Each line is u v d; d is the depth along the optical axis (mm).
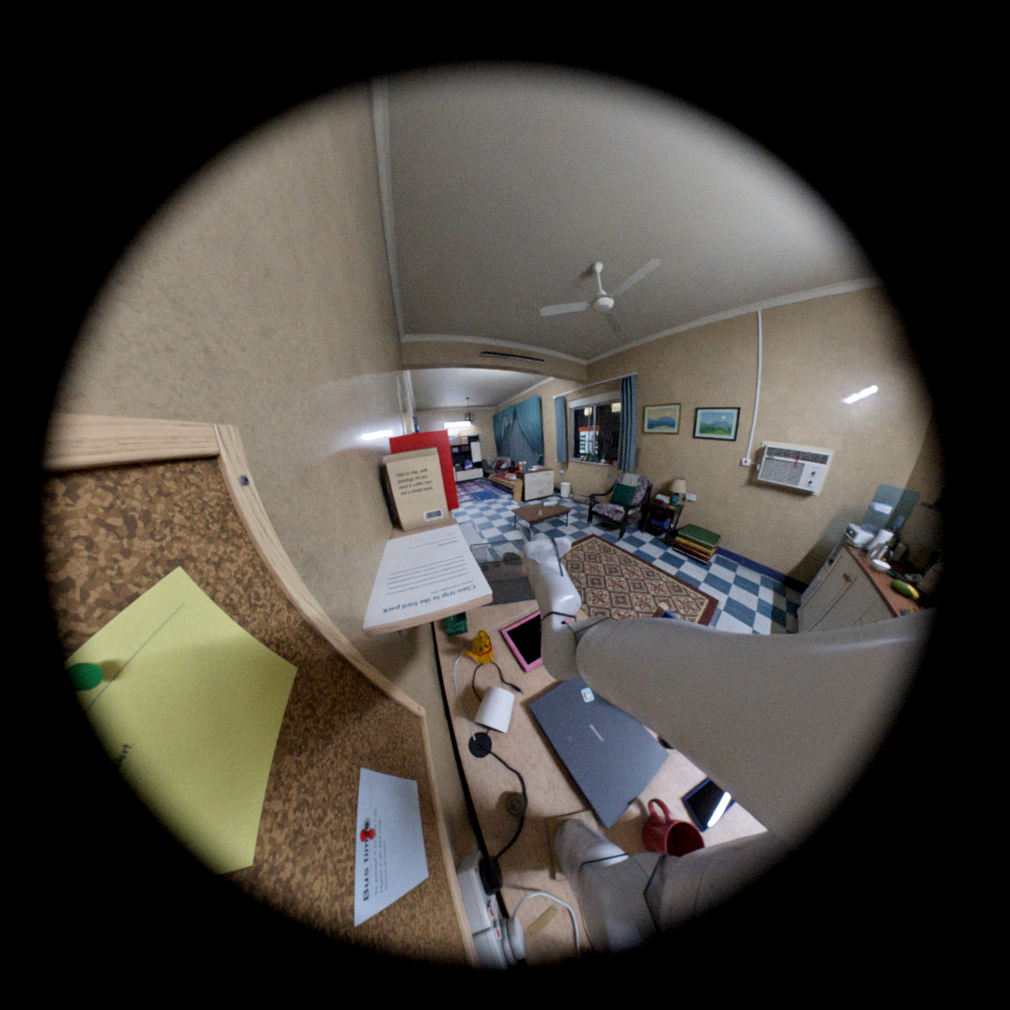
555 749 259
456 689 440
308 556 142
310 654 93
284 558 96
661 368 1775
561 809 148
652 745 205
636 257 645
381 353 637
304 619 102
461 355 2175
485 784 209
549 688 422
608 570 1843
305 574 131
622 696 66
